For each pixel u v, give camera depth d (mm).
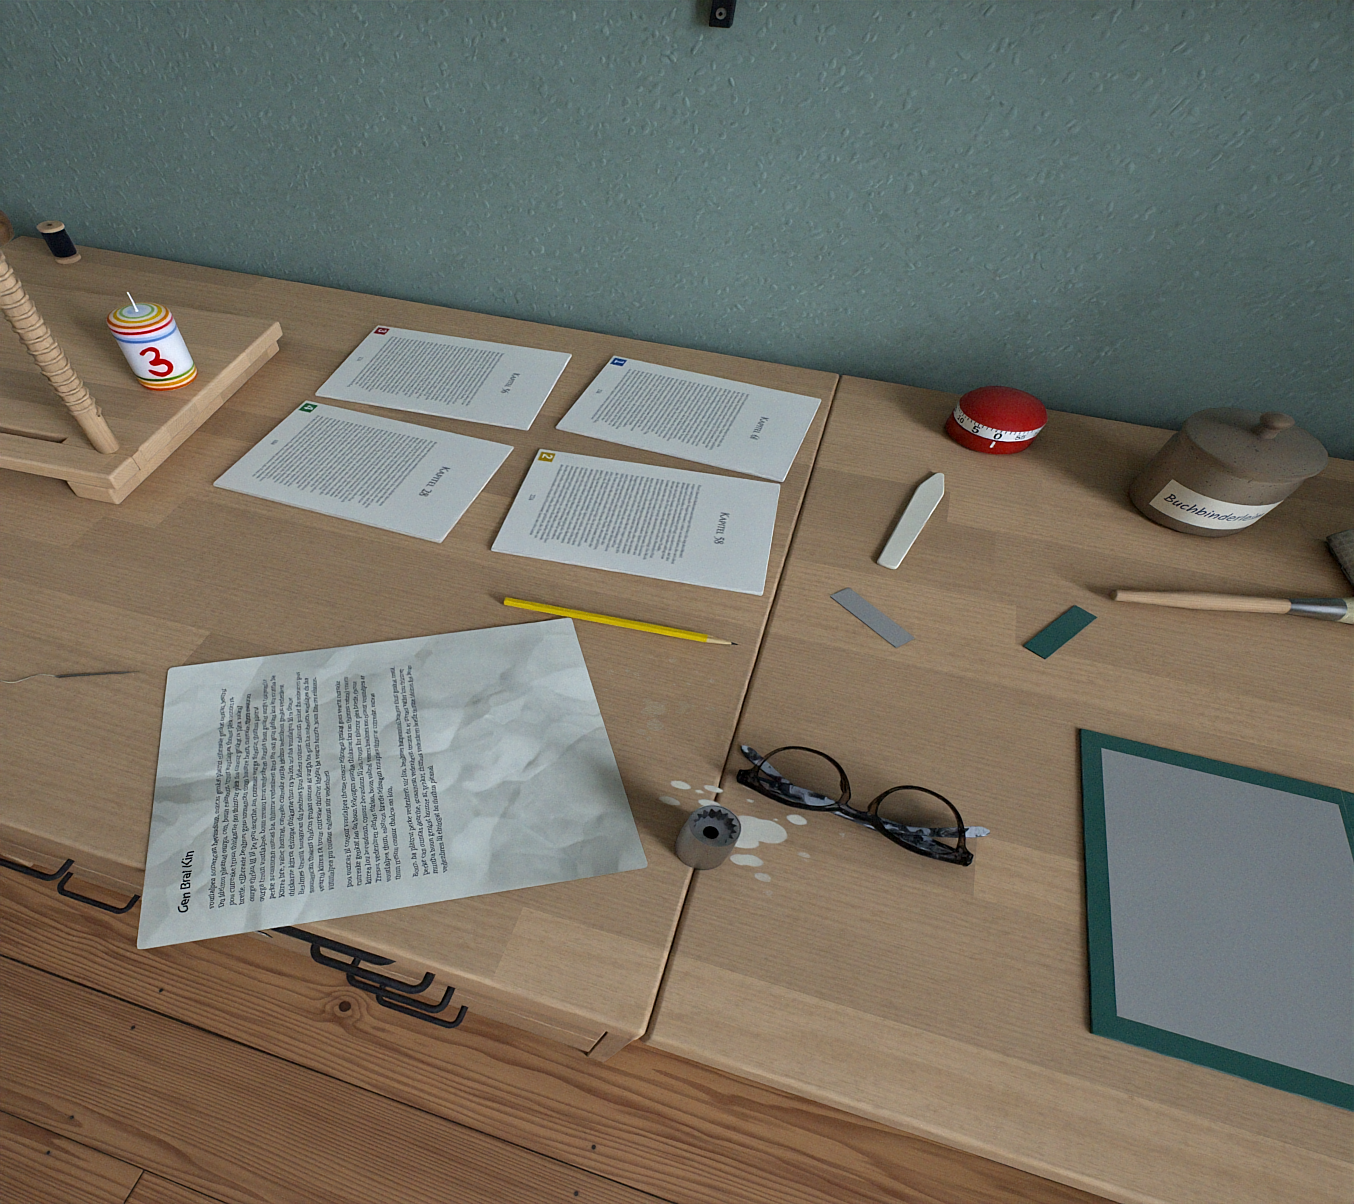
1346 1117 389
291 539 644
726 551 635
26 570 618
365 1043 1152
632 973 429
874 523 664
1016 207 659
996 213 667
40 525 651
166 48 763
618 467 702
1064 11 550
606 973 429
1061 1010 419
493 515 665
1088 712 543
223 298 894
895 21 582
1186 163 601
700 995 422
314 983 1205
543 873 464
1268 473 588
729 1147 1075
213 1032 1159
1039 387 785
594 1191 1042
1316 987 426
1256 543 653
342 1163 1058
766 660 569
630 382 788
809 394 784
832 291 766
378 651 569
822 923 448
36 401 699
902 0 571
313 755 513
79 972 1211
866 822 480
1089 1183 372
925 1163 1065
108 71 800
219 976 1210
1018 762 517
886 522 665
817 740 526
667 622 591
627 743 523
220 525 654
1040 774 511
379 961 577
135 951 1232
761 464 706
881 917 450
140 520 657
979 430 708
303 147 806
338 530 651
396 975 962
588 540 641
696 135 687
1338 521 672
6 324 782
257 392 777
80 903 1279
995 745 525
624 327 870
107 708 536
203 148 841
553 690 548
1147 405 767
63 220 984
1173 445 637
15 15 780
